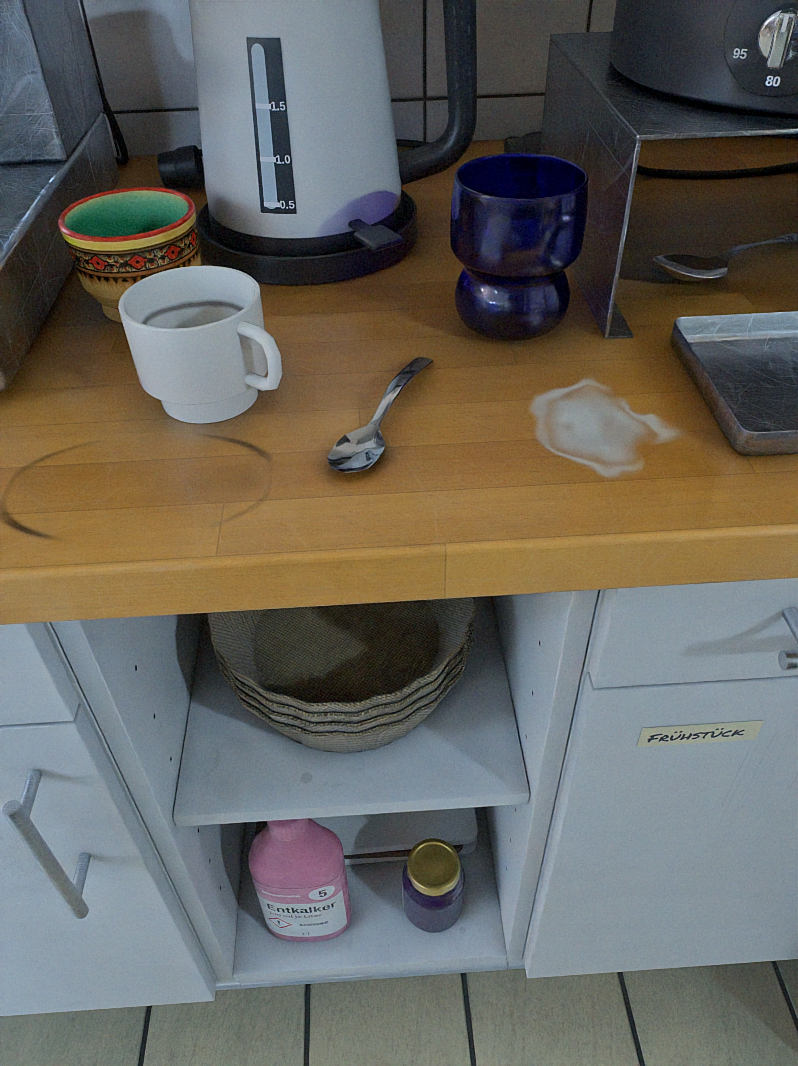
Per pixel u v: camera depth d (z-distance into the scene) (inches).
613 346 21.50
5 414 19.82
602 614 20.86
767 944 35.53
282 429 19.09
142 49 31.21
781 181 29.79
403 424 19.13
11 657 19.89
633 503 16.87
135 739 24.35
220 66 21.83
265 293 24.20
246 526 16.63
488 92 32.93
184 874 29.70
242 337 18.03
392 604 31.82
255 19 20.74
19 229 21.29
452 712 30.69
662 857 29.26
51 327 22.98
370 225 23.77
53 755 22.79
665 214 27.82
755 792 26.49
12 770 23.17
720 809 27.12
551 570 16.54
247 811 27.93
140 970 33.44
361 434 18.58
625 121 19.13
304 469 17.96
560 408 19.46
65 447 18.77
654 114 19.42
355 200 23.79
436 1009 41.23
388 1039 40.30
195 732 30.31
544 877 30.94
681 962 36.39
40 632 19.93
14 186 23.51
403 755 29.39
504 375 20.59
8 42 22.68
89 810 24.85
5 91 23.49
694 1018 40.66
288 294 24.12
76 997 35.02
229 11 20.85
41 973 33.05
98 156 27.88
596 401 19.64
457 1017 40.94
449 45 23.27
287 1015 41.18
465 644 28.01
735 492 17.05
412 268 25.21
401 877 39.54
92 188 27.05
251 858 33.46
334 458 17.93
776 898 32.28
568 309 23.05
